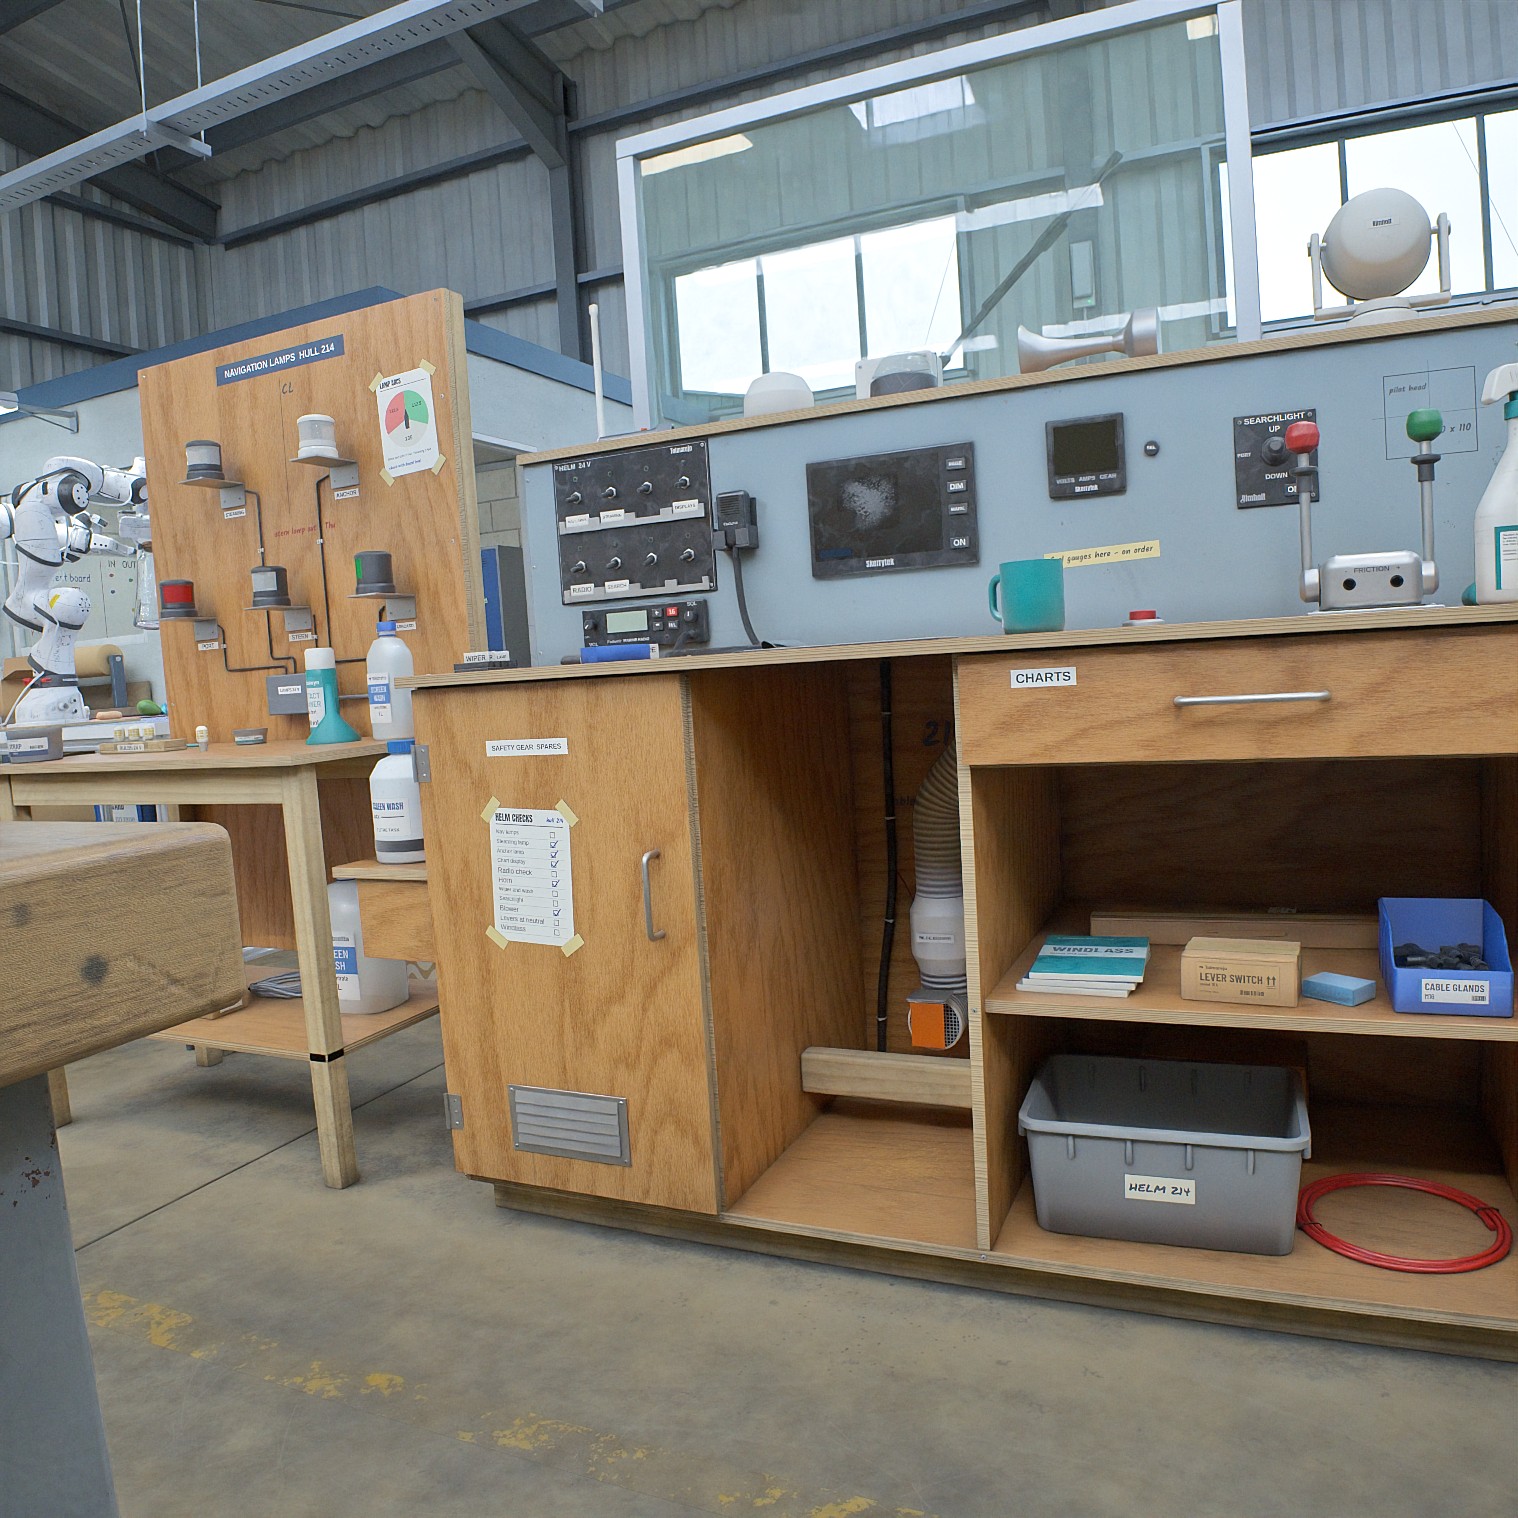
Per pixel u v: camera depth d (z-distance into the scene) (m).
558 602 2.111
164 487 2.709
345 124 8.395
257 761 1.978
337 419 2.464
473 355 5.167
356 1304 1.653
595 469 2.047
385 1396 1.426
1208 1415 1.289
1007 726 1.434
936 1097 1.875
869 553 1.845
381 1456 1.309
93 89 7.852
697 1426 1.340
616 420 6.306
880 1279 1.646
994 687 1.435
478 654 1.849
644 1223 1.826
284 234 8.896
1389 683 1.251
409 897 1.917
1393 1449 1.200
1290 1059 1.807
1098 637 1.357
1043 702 1.412
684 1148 1.697
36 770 2.243
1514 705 1.201
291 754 1.974
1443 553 1.520
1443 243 1.597
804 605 1.913
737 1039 1.749
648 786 1.657
